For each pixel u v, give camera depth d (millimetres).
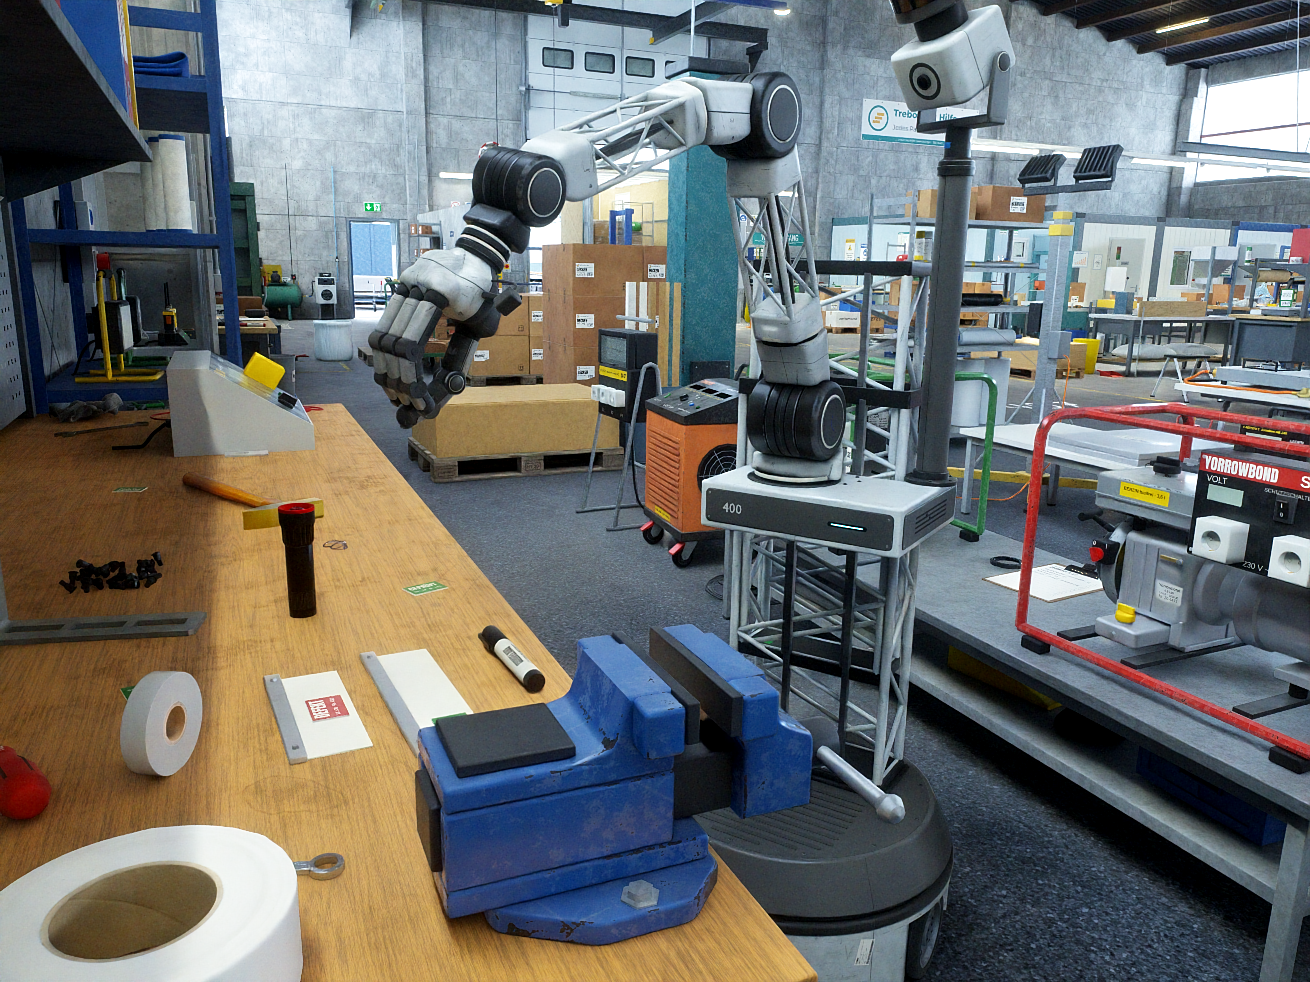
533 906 573
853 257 25084
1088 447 4484
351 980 534
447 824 544
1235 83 28894
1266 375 4697
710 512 1682
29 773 676
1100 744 2289
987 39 1487
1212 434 1953
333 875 621
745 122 1364
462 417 5779
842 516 1553
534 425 5973
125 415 2406
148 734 708
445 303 1064
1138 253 21231
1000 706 2479
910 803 1824
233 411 1945
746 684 598
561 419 6037
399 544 1358
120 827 672
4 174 2212
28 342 2473
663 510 4369
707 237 6760
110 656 958
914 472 1701
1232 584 2023
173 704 738
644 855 601
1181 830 1940
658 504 4412
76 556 1274
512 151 1117
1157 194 30373
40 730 807
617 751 578
